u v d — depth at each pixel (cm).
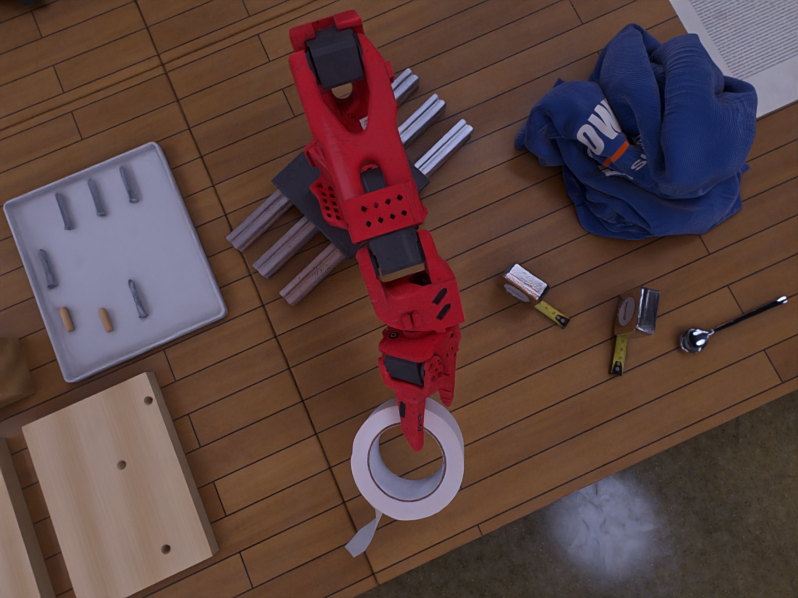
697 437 136.4
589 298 52.1
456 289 30.6
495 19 56.7
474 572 132.8
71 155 55.4
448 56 56.2
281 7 57.4
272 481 50.2
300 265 53.2
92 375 52.0
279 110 55.7
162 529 48.2
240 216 54.1
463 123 52.9
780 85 54.8
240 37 57.0
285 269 53.2
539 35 56.3
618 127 45.6
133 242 53.6
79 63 56.9
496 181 54.0
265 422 51.0
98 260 53.4
